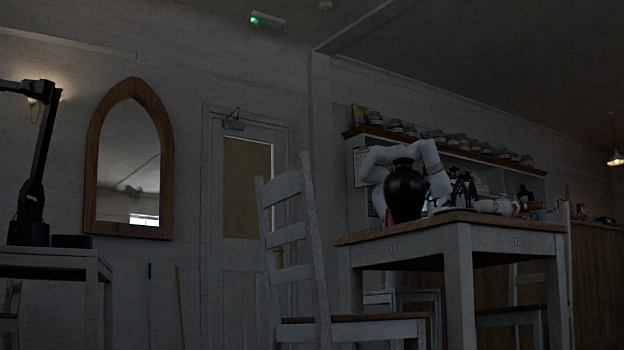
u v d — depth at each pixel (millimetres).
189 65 4865
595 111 7574
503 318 2518
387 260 2226
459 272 1921
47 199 3962
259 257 5002
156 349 4283
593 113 7655
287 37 5464
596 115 7736
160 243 4465
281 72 5494
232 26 5163
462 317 1890
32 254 1276
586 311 4871
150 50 4686
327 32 5401
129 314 4204
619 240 5564
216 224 4803
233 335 4720
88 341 1266
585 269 4966
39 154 1507
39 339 3742
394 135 5847
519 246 2177
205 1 4763
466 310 1907
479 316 2626
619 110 7522
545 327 4391
